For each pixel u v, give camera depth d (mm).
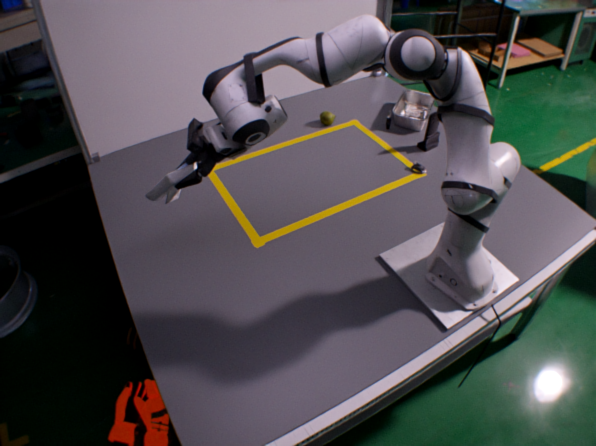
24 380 1691
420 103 1845
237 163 1554
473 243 1022
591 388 1631
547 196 1414
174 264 1207
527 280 1150
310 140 1658
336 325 1059
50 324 1921
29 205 2327
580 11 3612
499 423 1565
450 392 1682
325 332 1045
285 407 904
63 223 2446
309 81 1922
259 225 1319
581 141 3098
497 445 1498
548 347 1806
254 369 973
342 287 1145
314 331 1047
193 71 1599
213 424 874
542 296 1606
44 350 1813
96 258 2241
